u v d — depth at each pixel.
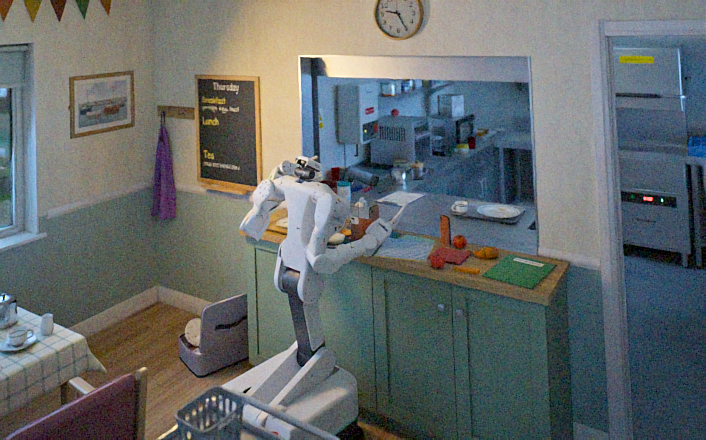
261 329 3.601
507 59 3.361
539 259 3.045
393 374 3.097
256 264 3.630
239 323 3.761
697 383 3.468
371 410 3.159
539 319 2.681
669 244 5.078
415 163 4.666
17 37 3.915
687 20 2.733
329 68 4.061
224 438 1.821
